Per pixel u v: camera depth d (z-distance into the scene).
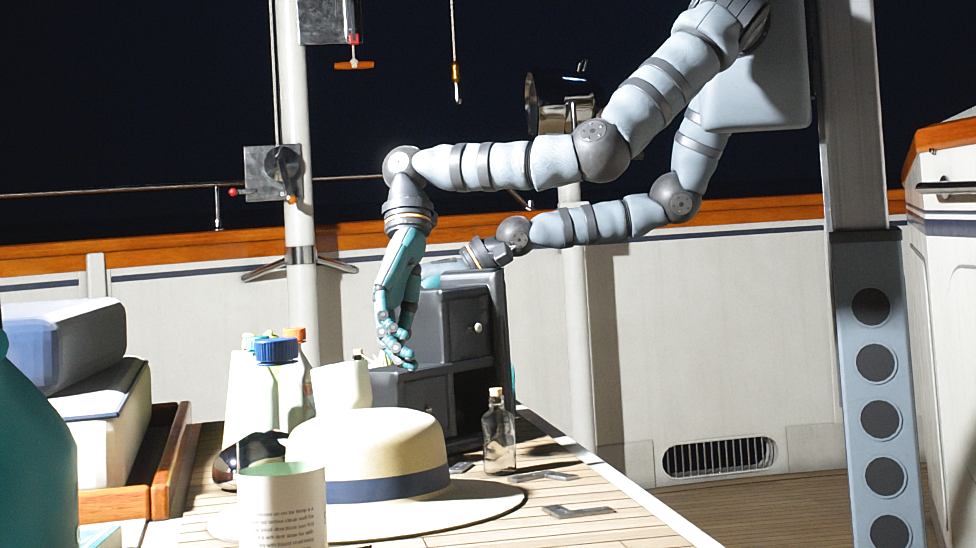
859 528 2.294
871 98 2.332
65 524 1.414
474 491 1.869
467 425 2.352
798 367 5.492
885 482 2.291
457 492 1.854
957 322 3.418
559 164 2.104
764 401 5.455
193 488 2.100
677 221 2.619
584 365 5.021
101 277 4.619
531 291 5.223
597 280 5.306
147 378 2.580
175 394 4.720
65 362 2.133
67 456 1.420
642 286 5.358
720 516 4.818
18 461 1.372
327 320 4.949
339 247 4.979
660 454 5.334
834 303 2.341
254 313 4.849
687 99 2.158
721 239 5.458
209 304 4.788
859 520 2.294
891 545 2.286
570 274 5.037
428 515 1.760
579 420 5.010
